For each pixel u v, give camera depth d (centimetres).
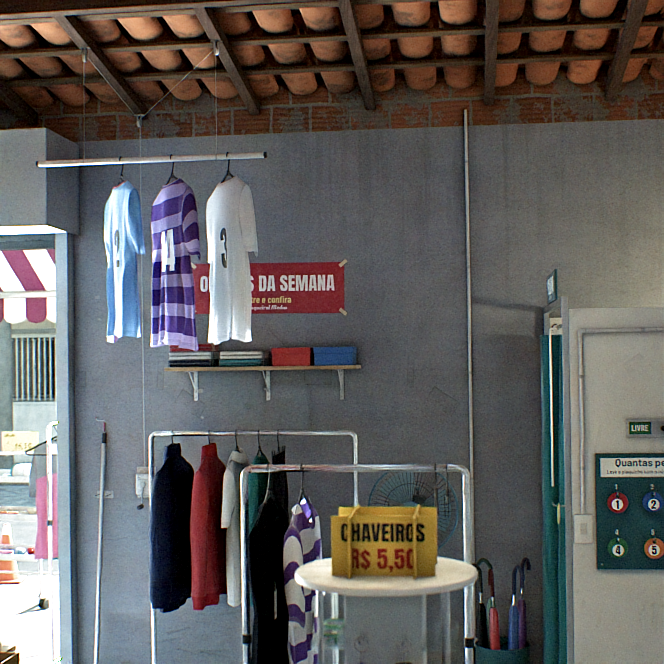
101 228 580.9
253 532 337.8
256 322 569.8
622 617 437.9
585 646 439.4
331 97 567.3
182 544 533.0
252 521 515.1
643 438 438.2
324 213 566.5
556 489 524.6
